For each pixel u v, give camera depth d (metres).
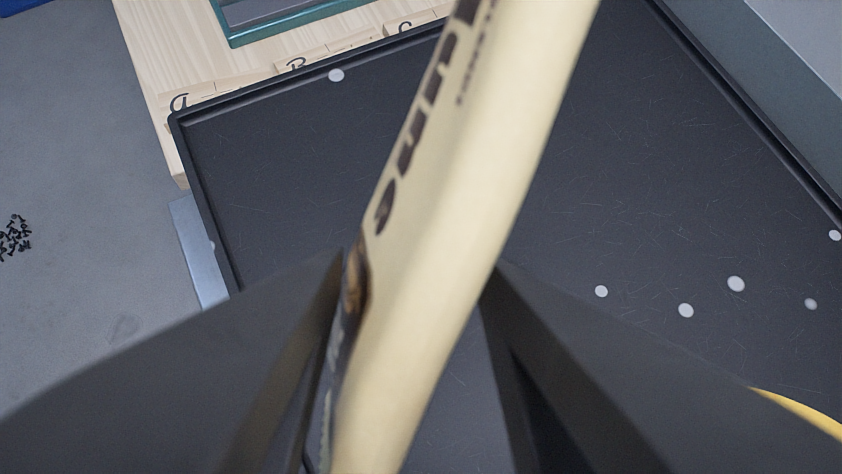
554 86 0.074
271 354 0.067
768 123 0.514
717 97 0.539
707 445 0.055
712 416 0.060
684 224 0.482
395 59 0.557
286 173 0.502
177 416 0.054
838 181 0.507
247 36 0.751
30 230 1.540
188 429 0.052
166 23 0.780
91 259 1.504
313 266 0.097
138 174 1.616
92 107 1.716
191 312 1.443
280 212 0.485
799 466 0.053
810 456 0.054
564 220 0.483
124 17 0.784
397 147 0.108
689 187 0.497
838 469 0.052
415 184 0.091
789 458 0.054
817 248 0.473
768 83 0.534
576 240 0.475
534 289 0.094
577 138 0.519
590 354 0.073
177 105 0.695
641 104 0.535
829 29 0.463
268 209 0.486
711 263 0.467
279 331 0.073
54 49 1.813
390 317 0.086
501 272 0.101
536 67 0.072
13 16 1.874
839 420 0.414
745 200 0.492
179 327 0.071
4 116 1.701
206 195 0.489
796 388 0.424
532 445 0.086
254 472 0.061
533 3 0.071
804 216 0.485
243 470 0.057
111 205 1.573
